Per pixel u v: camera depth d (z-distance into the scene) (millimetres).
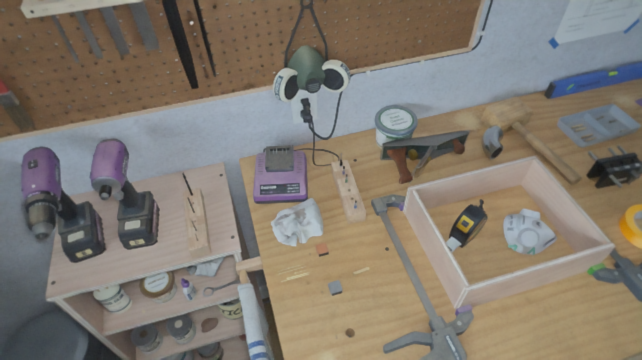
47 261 1257
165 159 1101
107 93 892
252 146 1157
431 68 1138
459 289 828
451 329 813
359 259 953
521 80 1279
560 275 887
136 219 957
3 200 1047
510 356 808
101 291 1042
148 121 1001
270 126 1123
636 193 1062
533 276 840
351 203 1013
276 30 898
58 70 826
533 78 1289
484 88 1258
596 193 1064
